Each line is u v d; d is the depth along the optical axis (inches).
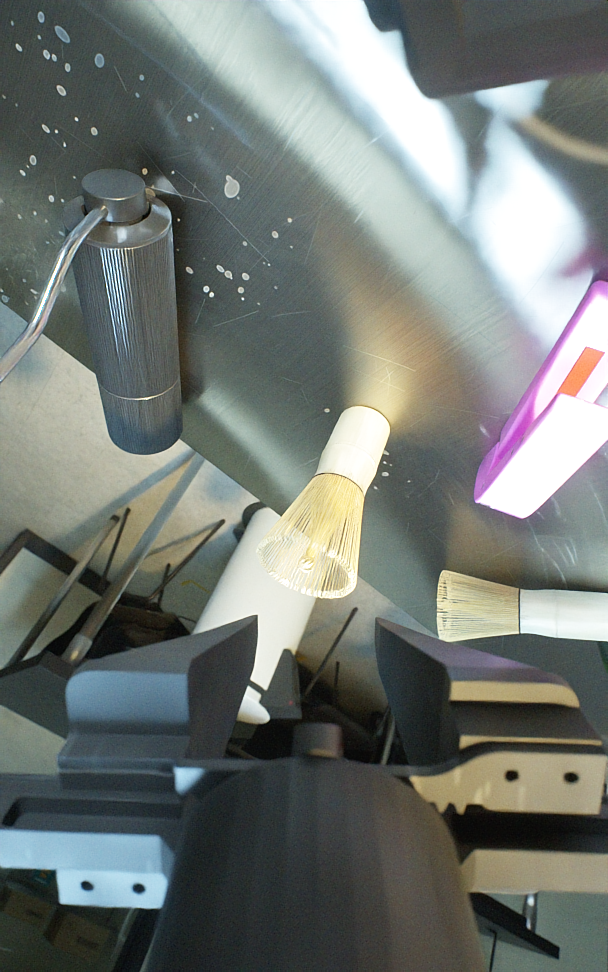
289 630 73.55
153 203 10.80
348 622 97.71
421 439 13.56
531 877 4.59
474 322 10.81
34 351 76.89
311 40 8.37
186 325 13.52
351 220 10.18
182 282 12.60
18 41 9.91
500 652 19.77
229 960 2.98
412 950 3.05
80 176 11.50
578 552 14.55
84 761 5.10
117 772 5.09
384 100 8.61
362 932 3.05
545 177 8.61
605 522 13.44
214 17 8.59
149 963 3.46
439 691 5.45
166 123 10.06
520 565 15.79
